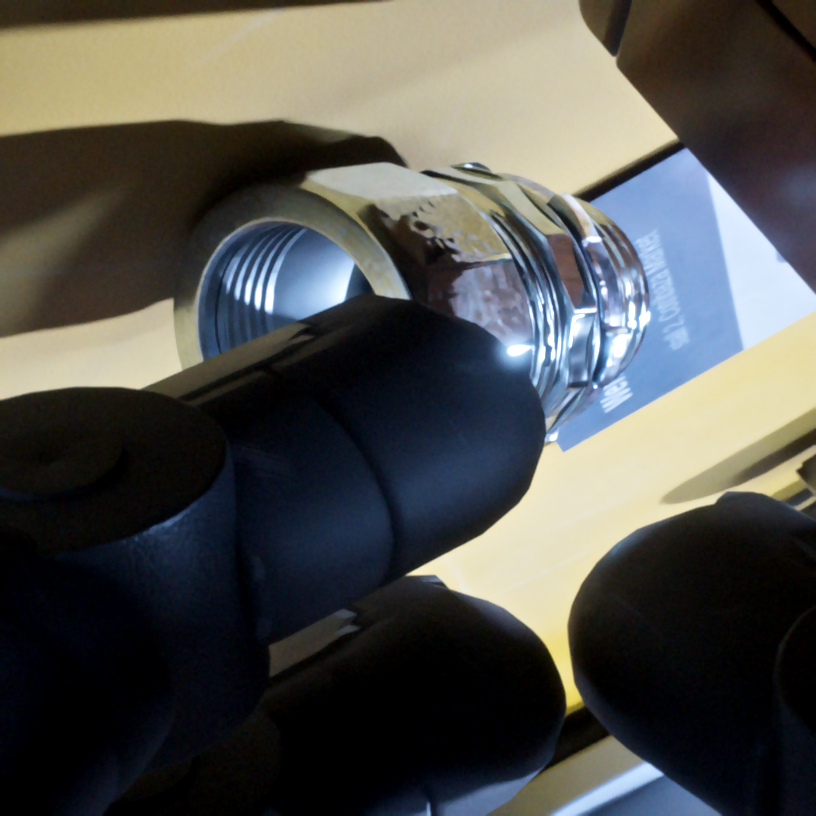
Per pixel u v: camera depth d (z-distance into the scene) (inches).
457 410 5.58
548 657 6.51
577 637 6.63
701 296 12.66
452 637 6.32
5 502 5.05
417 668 6.22
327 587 5.43
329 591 5.45
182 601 5.09
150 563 4.96
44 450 5.23
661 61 7.85
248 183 8.67
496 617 6.48
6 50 6.99
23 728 4.57
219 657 5.28
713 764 6.18
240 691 5.41
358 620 6.45
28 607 4.73
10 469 5.15
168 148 8.09
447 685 6.21
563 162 10.03
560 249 8.49
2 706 4.55
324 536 5.35
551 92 9.28
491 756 6.25
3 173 7.68
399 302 5.87
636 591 6.47
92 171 7.97
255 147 8.42
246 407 5.40
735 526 6.57
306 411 5.42
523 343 8.16
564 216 8.68
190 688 5.24
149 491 5.05
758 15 7.06
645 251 11.46
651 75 7.98
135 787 5.75
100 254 8.60
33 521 4.97
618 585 6.54
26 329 8.88
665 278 12.03
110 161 7.97
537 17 8.59
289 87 8.12
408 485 5.49
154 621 5.06
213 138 8.19
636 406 14.02
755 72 7.28
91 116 7.62
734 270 12.52
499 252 8.16
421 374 5.59
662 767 6.48
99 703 4.80
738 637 6.18
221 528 5.14
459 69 8.67
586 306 8.50
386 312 5.81
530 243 8.44
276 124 8.34
